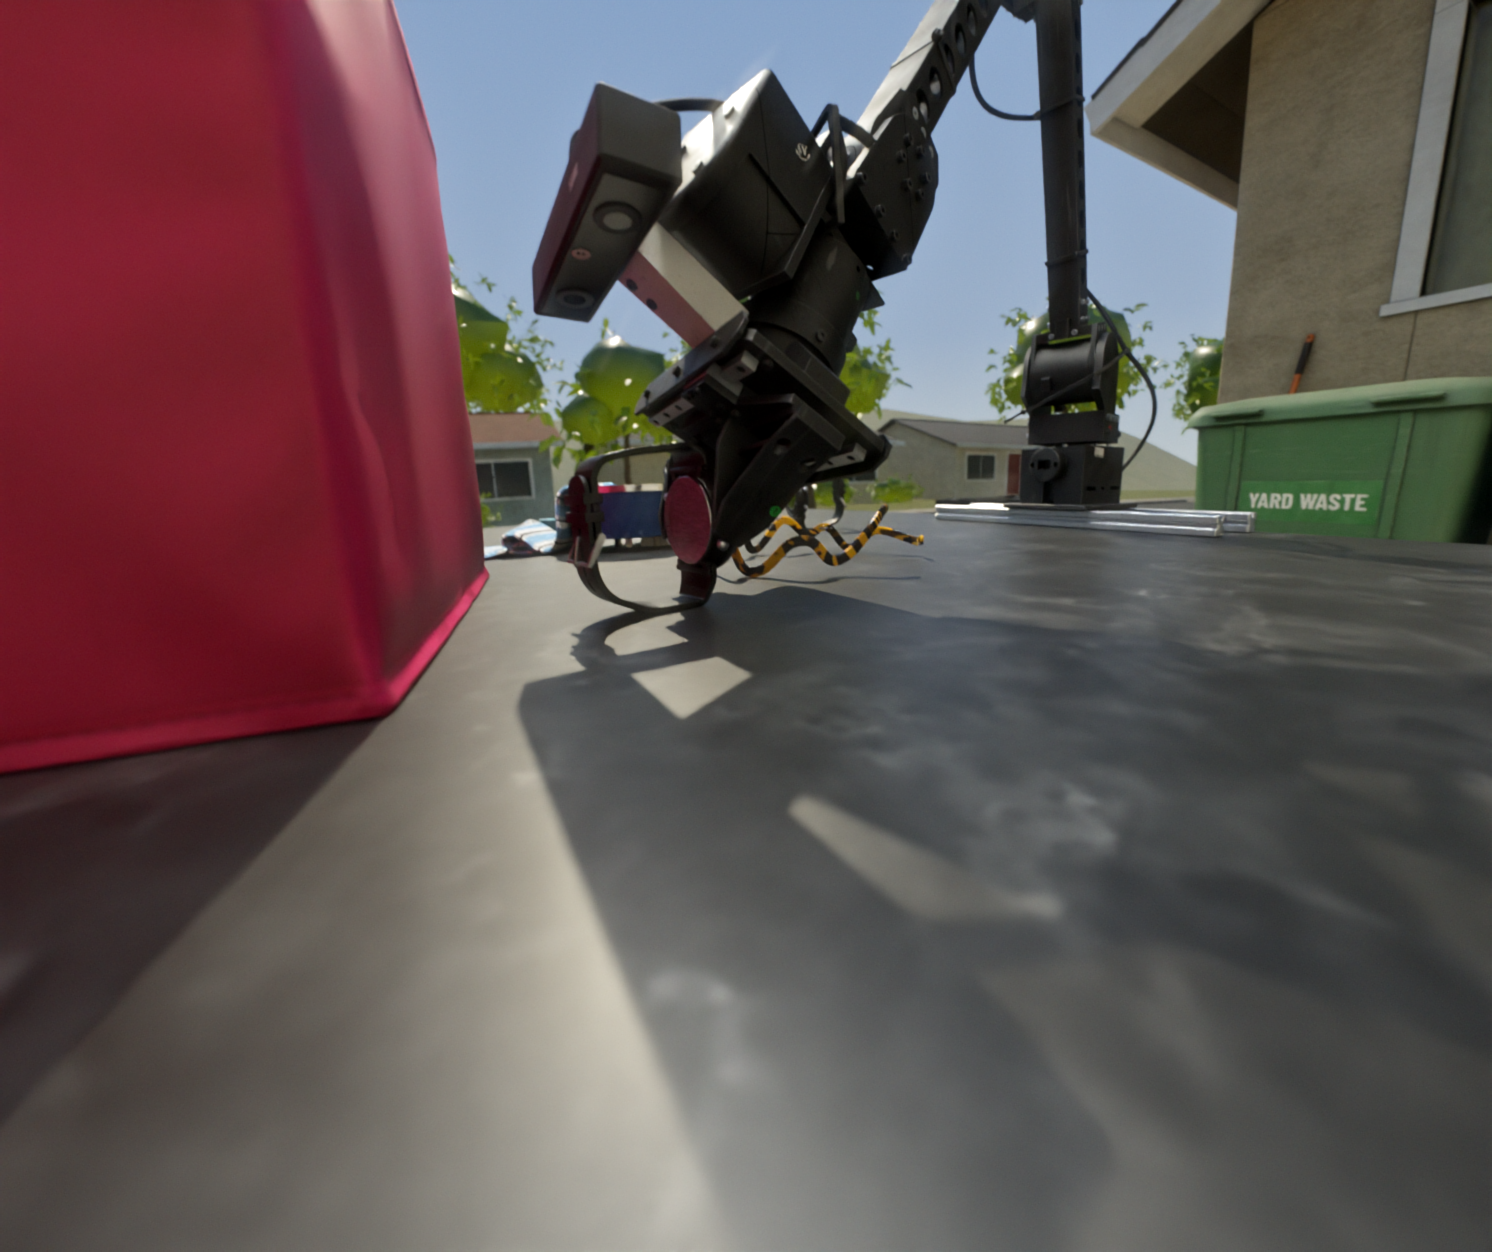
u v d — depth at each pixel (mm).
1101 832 77
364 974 57
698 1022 52
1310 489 1276
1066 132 466
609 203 176
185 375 102
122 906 67
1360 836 71
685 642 191
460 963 59
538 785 99
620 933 64
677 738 117
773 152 204
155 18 88
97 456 98
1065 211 496
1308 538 435
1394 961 52
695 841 81
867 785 95
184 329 100
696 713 130
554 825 86
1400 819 74
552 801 93
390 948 61
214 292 100
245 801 93
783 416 206
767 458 210
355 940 62
